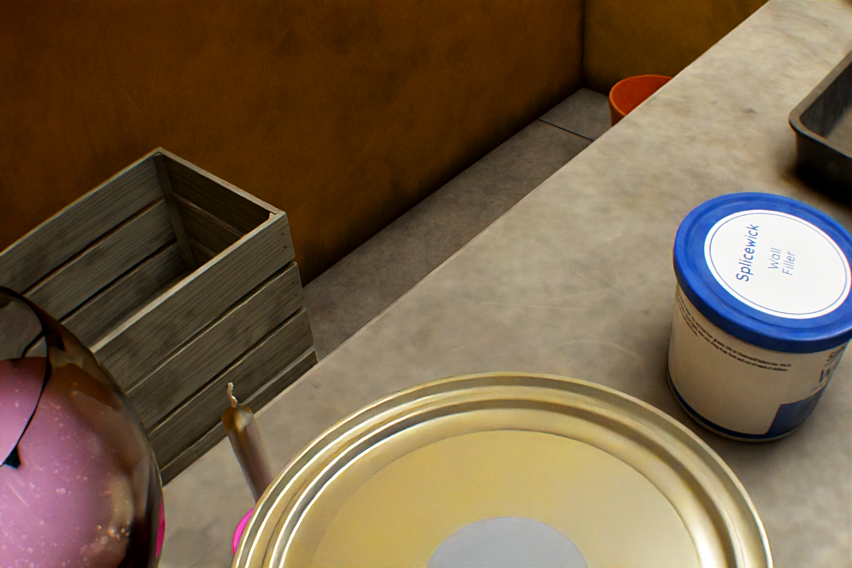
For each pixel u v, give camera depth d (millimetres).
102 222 1246
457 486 224
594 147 623
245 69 1422
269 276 1248
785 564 344
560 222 555
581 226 550
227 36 1355
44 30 1065
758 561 195
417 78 1810
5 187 1131
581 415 239
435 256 1860
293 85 1532
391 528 215
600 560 202
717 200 415
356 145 1751
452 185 2063
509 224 557
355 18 1576
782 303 356
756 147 614
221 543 383
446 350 473
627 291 500
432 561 206
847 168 529
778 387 366
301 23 1474
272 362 1232
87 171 1250
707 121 646
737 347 361
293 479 231
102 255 1272
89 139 1226
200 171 1220
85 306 1286
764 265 376
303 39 1497
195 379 1109
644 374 448
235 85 1421
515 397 243
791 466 388
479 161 2137
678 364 415
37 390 233
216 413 1174
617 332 474
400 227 1948
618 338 470
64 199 1235
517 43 2054
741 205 413
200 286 1046
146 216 1317
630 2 2106
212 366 1127
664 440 226
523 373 251
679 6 1999
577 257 527
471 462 230
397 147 1864
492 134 2148
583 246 535
